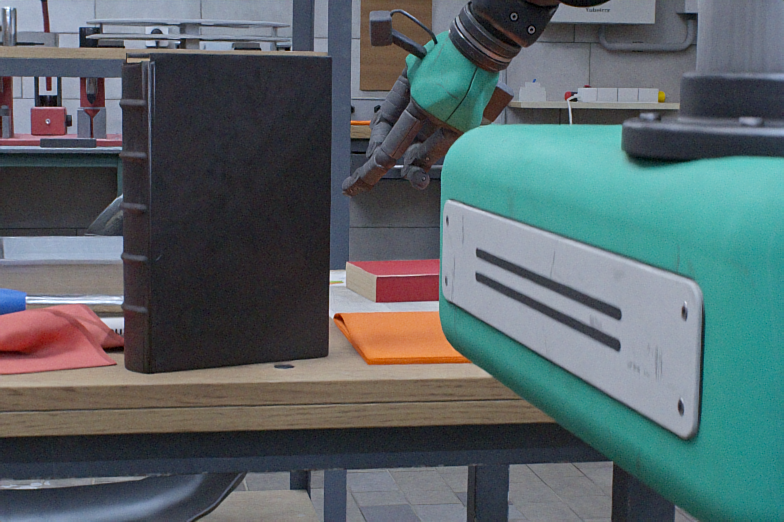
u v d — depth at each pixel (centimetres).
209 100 109.7
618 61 497.3
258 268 113.4
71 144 414.4
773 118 37.4
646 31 497.8
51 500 291.9
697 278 34.2
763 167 34.1
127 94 108.6
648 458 37.3
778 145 35.9
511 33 123.6
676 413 35.1
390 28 125.2
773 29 37.5
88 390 106.1
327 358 117.0
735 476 32.8
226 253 111.9
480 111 127.2
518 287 46.8
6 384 105.7
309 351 116.4
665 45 495.0
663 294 35.7
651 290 36.4
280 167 113.3
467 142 55.0
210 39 277.7
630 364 37.8
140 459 110.6
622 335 38.3
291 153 113.6
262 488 373.8
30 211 470.8
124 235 110.6
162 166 108.5
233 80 110.5
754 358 32.3
